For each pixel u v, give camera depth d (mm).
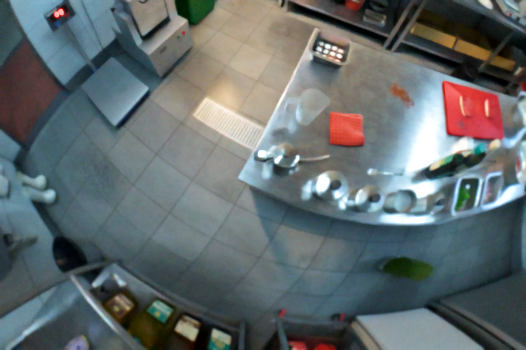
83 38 1258
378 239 694
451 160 406
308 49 907
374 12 2166
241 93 1557
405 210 366
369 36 2238
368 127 644
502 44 1456
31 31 771
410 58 2030
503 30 1932
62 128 888
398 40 1978
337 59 863
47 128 790
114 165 885
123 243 357
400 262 366
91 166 789
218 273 430
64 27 1008
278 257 625
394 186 467
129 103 1207
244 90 1582
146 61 1412
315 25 2279
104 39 1472
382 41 2196
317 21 2334
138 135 1124
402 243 608
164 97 1407
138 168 939
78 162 751
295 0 2252
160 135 1172
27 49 1224
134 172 905
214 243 656
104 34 1462
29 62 1134
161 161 1031
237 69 1727
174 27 1523
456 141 570
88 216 387
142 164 971
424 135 610
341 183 412
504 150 457
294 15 2366
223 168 1092
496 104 666
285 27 2200
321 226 829
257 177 489
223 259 557
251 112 1445
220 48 1875
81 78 1270
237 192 980
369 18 2063
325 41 937
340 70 835
